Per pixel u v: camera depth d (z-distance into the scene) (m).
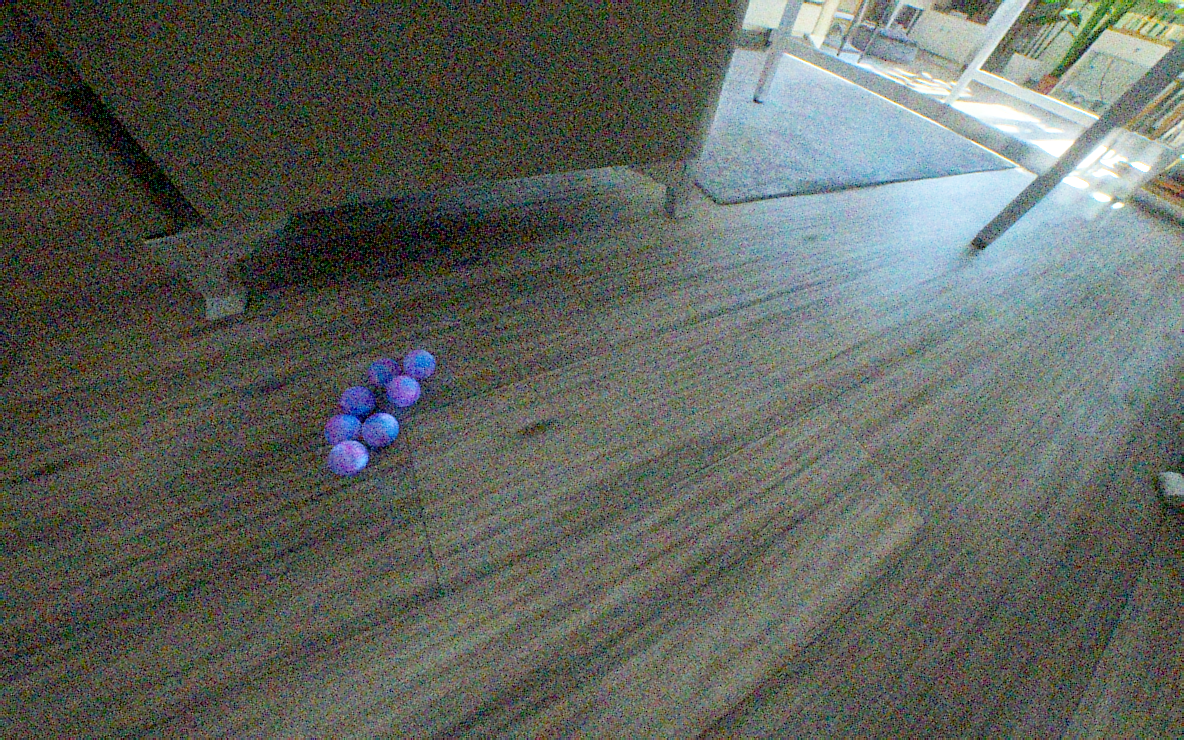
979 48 3.111
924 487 0.404
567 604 0.299
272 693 0.237
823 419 0.446
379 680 0.251
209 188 0.330
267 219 0.378
